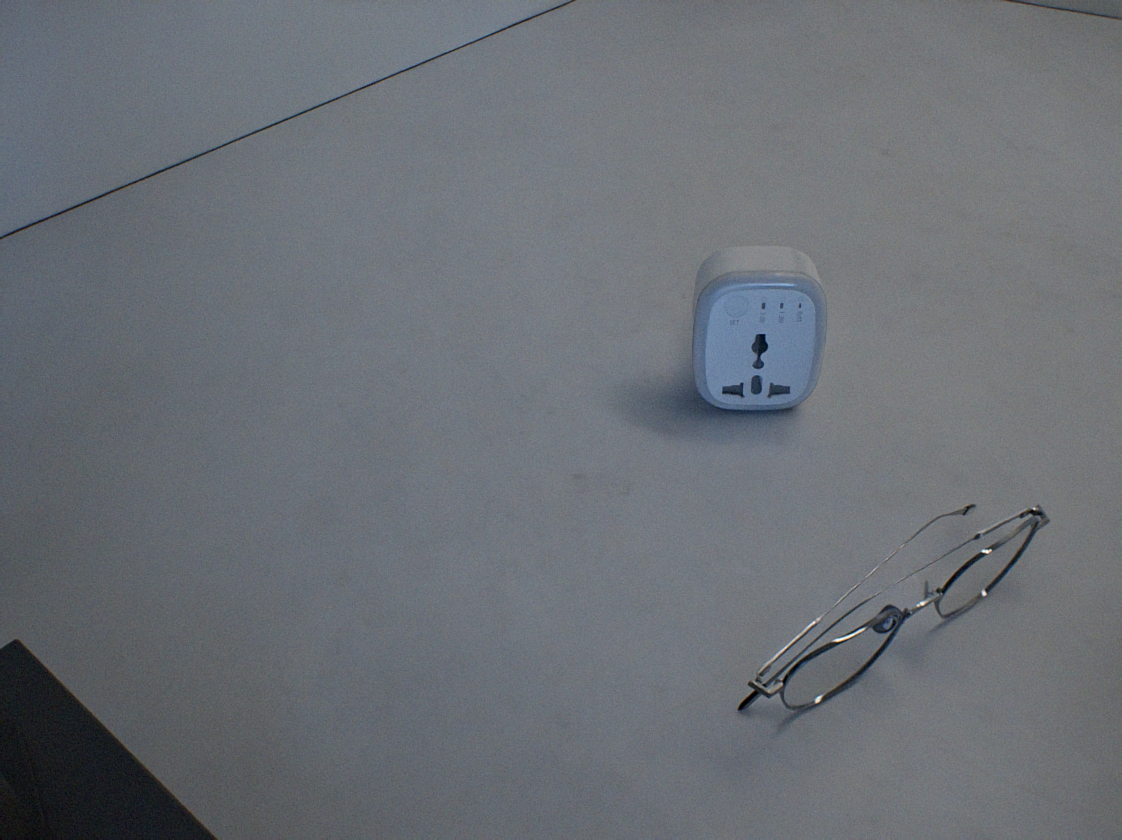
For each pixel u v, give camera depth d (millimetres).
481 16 858
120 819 291
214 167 692
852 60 790
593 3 927
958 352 490
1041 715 334
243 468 449
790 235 585
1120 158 640
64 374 511
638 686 350
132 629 380
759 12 887
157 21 651
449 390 486
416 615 379
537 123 724
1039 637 358
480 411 472
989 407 457
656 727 337
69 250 611
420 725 342
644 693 348
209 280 576
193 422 476
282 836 314
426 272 571
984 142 667
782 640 362
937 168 641
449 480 436
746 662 356
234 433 468
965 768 321
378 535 412
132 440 467
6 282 585
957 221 588
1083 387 465
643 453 444
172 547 413
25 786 296
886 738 330
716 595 380
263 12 705
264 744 339
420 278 567
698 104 737
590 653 362
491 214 621
